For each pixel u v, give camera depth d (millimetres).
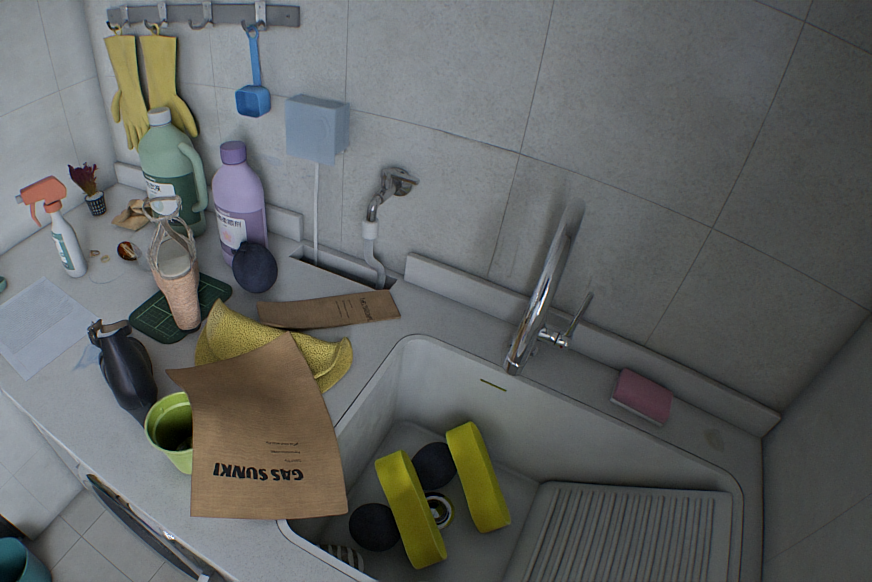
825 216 428
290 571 533
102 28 856
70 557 1359
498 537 791
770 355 587
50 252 958
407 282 896
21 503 1286
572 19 473
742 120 432
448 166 713
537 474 851
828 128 367
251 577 525
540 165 631
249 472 575
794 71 357
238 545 551
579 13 464
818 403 525
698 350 662
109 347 537
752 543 535
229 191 774
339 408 696
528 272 761
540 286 465
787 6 317
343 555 732
